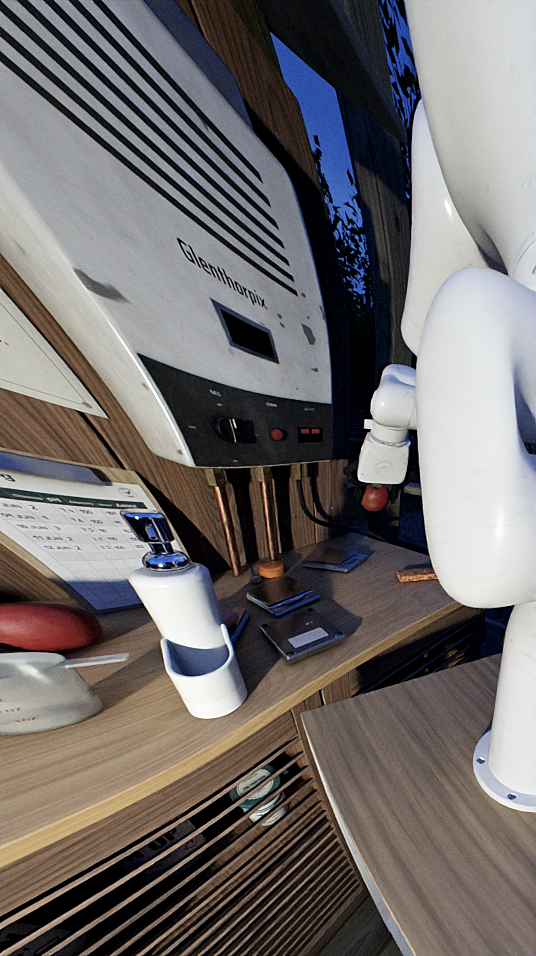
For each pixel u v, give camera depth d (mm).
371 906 903
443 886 274
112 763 303
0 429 453
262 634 533
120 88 416
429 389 170
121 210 417
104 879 507
